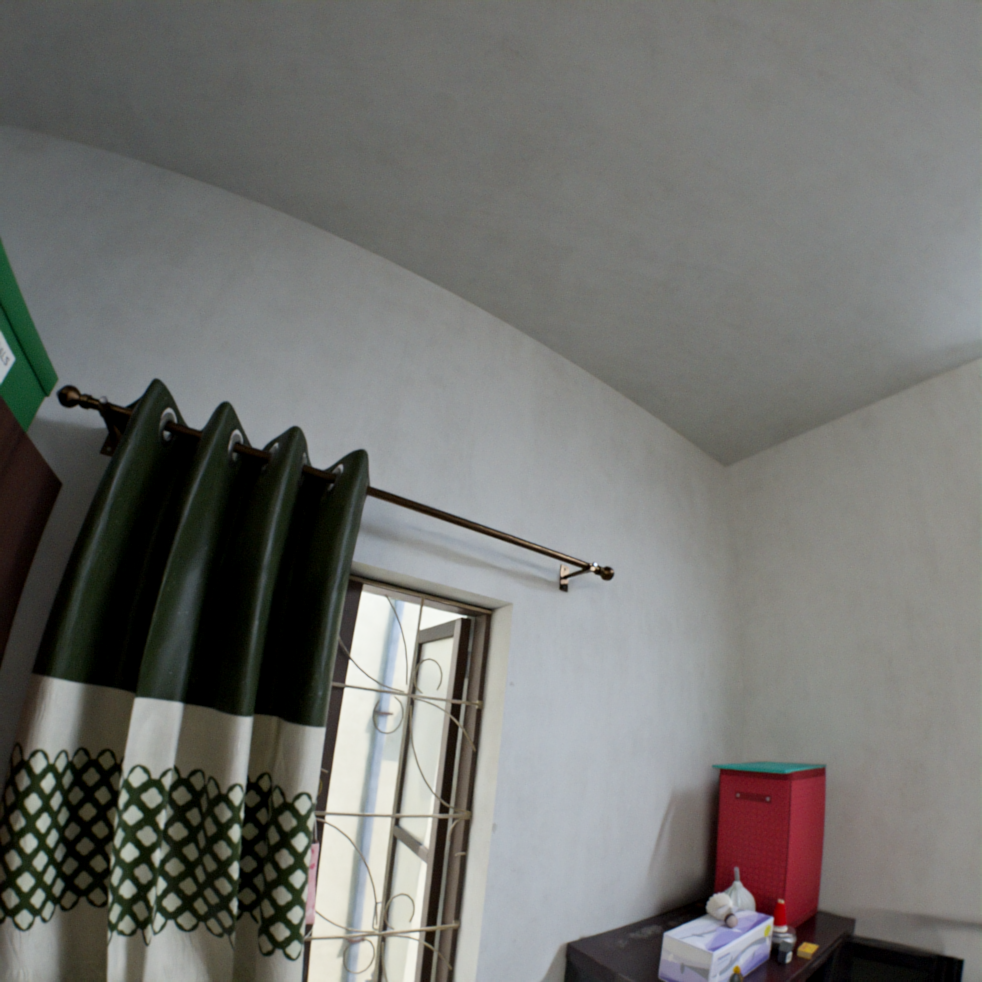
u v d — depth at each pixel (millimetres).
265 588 616
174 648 569
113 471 519
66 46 431
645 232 898
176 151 722
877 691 1089
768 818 987
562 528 1161
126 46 473
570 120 680
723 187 751
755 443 1591
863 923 905
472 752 989
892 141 533
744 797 1062
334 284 949
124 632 591
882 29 356
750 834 1014
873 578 1173
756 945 733
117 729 558
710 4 423
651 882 1076
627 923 1005
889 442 1184
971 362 950
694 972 667
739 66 511
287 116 682
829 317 994
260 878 602
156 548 637
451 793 1010
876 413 1233
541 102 652
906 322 922
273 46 539
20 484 457
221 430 616
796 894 911
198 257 779
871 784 1029
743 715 1461
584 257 993
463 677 1094
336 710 853
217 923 506
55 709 442
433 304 1098
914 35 338
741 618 1568
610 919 979
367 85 631
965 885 723
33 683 441
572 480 1223
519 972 824
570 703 1052
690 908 1081
